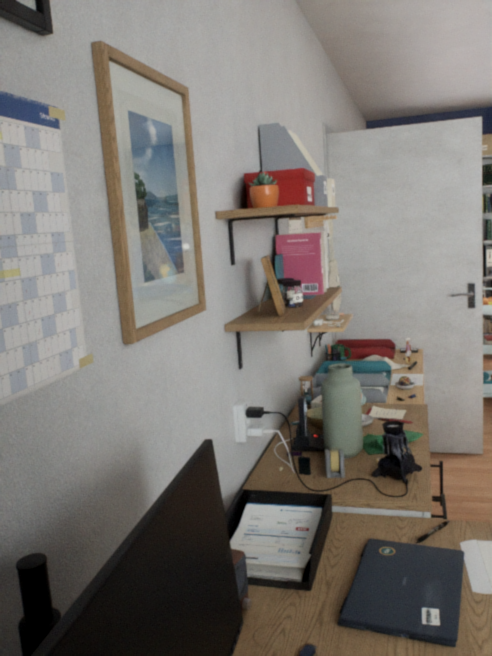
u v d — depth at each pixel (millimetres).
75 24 1011
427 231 3612
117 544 1112
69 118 987
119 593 614
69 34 993
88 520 1018
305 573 1378
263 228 2199
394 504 1658
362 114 6213
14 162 848
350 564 1408
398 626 1156
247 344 1966
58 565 933
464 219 3543
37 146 900
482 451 3757
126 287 1122
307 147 3108
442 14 3231
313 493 1643
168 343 1354
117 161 1096
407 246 3659
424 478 1789
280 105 2514
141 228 1211
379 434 2175
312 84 3297
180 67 1457
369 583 1298
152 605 683
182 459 1419
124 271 1117
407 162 3573
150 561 691
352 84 4777
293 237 2258
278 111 2476
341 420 1940
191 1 1538
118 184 1098
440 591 1254
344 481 1808
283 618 1234
